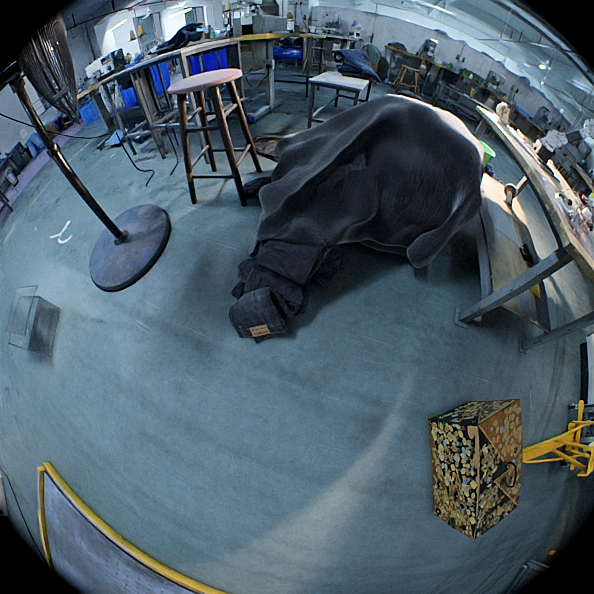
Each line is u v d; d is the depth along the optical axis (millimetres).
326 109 1612
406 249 852
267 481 558
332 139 676
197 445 592
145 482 495
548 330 581
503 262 708
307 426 646
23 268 829
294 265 694
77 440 501
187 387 674
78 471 431
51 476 329
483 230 790
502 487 301
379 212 716
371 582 323
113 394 625
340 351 754
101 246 854
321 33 1884
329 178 664
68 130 2428
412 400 683
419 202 645
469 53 1437
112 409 599
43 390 551
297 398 684
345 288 853
